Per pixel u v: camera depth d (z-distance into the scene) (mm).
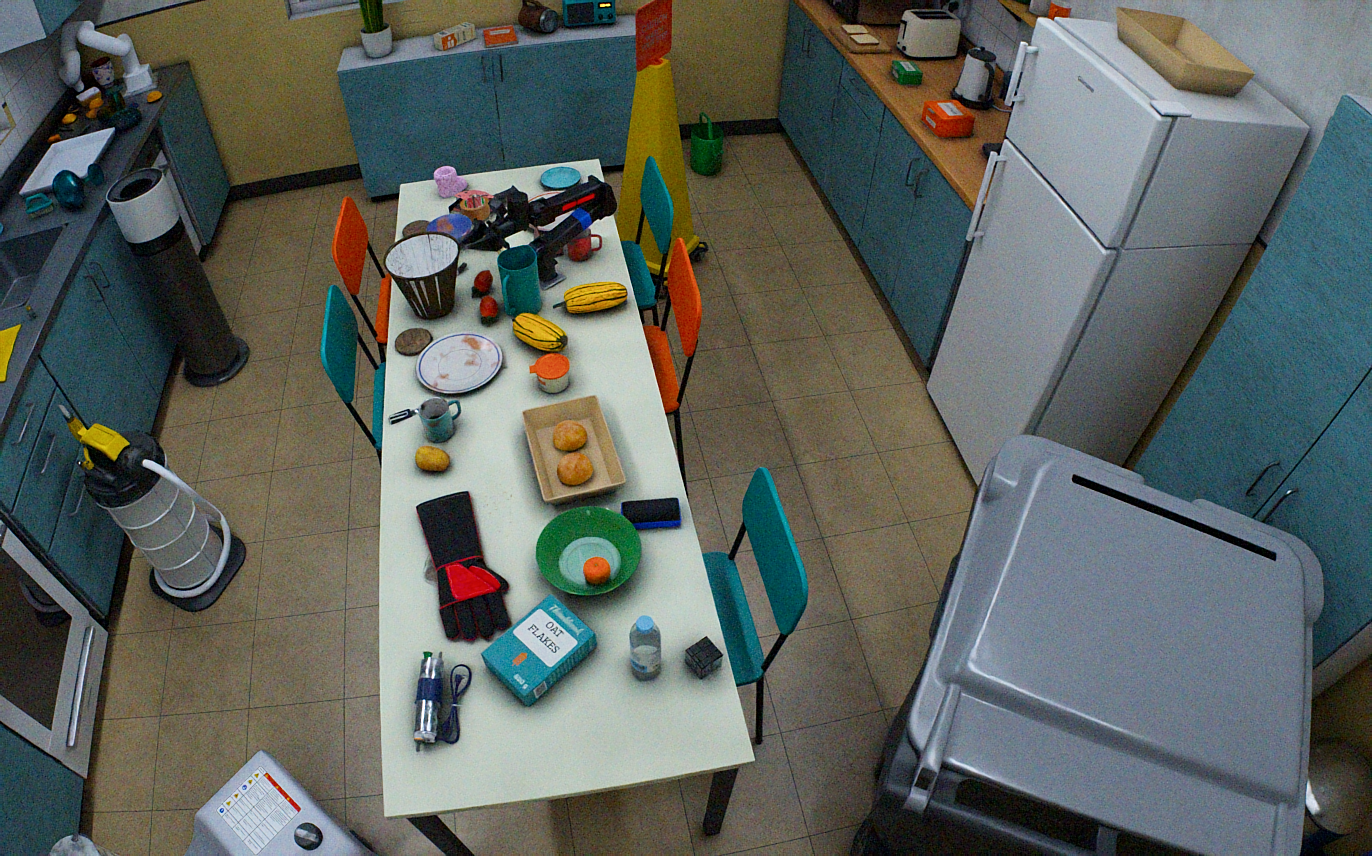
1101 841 1190
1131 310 2213
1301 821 1156
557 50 3712
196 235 3742
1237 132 1749
